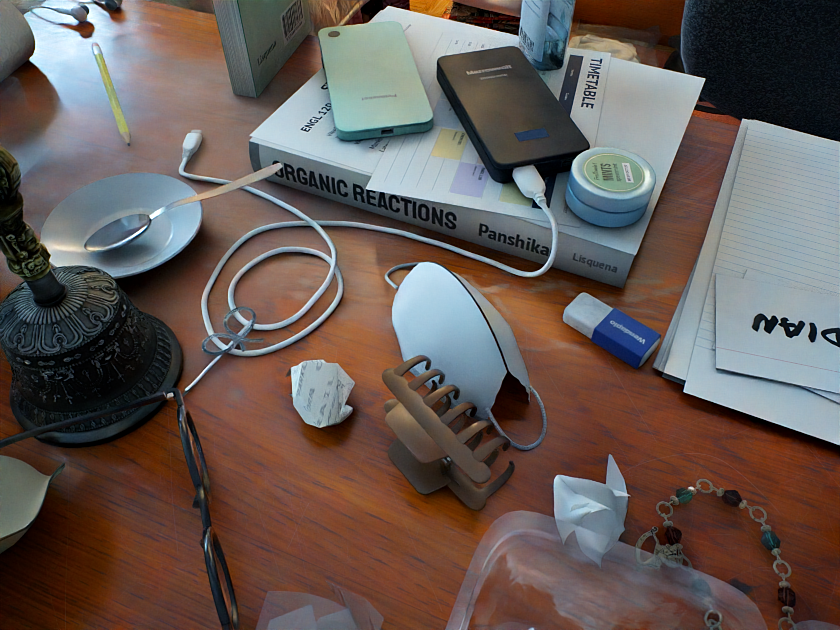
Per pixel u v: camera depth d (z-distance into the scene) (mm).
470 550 331
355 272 450
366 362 403
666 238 469
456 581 322
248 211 488
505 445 340
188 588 320
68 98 581
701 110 1851
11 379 396
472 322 362
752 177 502
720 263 446
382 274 448
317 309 429
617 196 409
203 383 394
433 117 505
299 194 500
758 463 360
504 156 448
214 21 665
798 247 455
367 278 446
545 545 332
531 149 452
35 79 600
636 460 361
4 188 286
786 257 449
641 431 373
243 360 404
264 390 391
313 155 477
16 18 581
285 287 441
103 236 459
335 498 348
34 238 314
